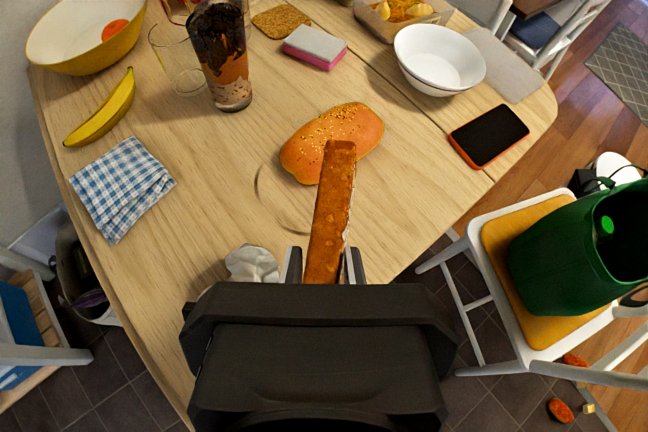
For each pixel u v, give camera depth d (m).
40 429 0.839
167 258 0.388
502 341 1.080
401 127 0.479
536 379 1.026
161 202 0.415
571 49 1.779
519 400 0.996
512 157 0.474
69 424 0.868
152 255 0.388
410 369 0.104
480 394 1.006
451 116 0.495
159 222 0.404
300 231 0.411
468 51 0.493
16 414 0.843
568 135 1.469
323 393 0.095
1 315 0.704
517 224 0.742
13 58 0.510
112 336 1.010
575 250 0.472
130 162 0.416
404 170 0.452
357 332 0.121
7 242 0.837
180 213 0.411
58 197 0.899
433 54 0.527
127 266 0.380
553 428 0.951
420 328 0.123
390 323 0.123
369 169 0.449
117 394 0.936
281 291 0.138
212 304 0.129
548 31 1.077
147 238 0.395
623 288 0.425
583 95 1.607
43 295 0.922
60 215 0.947
